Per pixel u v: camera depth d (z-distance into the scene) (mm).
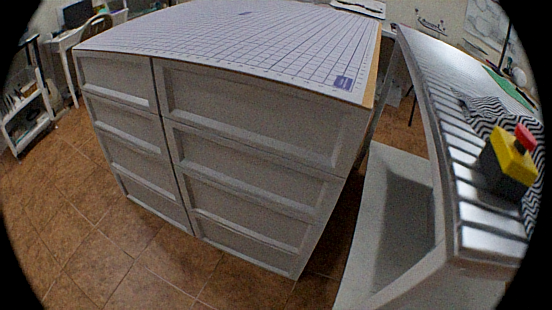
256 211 759
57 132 1556
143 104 643
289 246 816
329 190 560
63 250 881
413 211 993
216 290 915
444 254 192
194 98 570
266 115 520
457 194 197
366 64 527
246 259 1018
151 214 1155
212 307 856
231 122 571
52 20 1429
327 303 896
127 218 1114
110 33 703
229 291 919
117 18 1840
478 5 1355
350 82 440
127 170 1000
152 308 802
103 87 703
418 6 1760
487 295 610
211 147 655
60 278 760
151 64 540
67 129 1592
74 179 1238
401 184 1114
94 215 1086
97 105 791
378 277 768
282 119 510
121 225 1078
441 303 647
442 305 639
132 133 789
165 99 591
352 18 989
